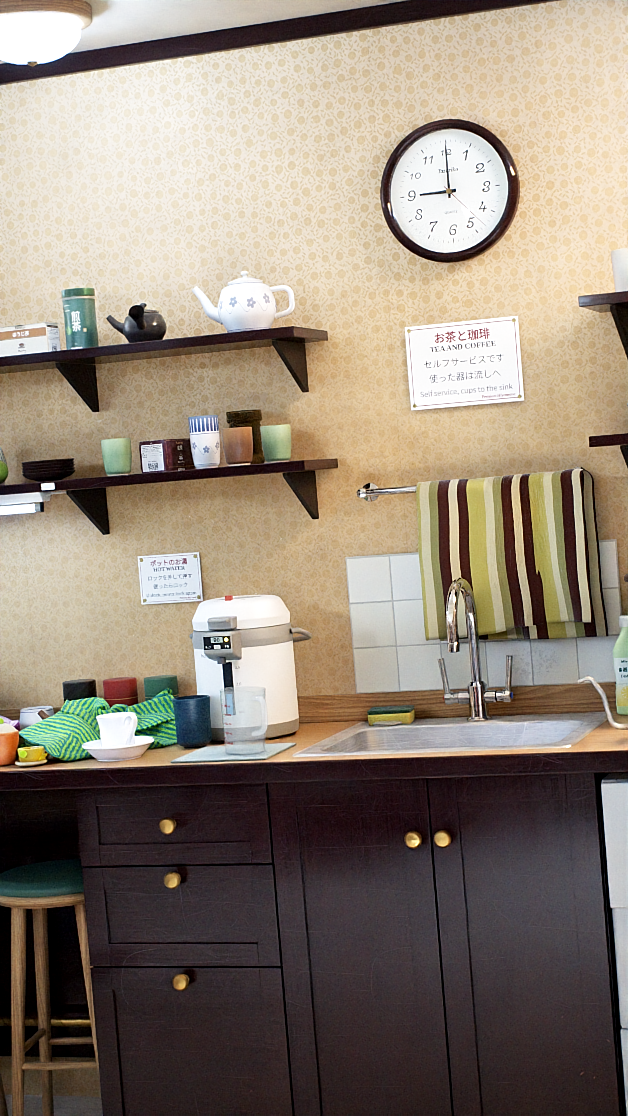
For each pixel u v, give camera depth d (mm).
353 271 4463
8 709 4776
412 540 4460
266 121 4504
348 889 3978
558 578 4280
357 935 3978
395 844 3942
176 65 4561
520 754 3800
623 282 4142
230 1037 4076
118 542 4679
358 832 3964
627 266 4133
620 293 4046
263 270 4528
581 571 4243
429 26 4376
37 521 4739
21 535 4755
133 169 4609
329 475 4510
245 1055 4068
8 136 4700
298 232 4497
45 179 4678
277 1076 4041
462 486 4322
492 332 4368
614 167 4272
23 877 4378
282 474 4544
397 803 3928
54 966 4771
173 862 4082
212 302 4570
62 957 4763
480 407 4394
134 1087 4149
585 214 4297
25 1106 4754
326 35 4440
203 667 4313
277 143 4499
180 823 4080
